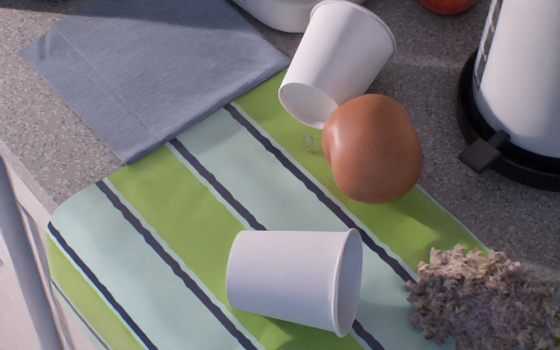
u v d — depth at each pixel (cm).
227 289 99.5
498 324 98.7
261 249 98.8
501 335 97.8
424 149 113.1
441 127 114.6
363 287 104.2
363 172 104.5
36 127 116.2
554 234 107.1
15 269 145.3
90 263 107.4
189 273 105.5
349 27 111.9
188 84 118.1
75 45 121.8
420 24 122.6
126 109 116.6
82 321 113.9
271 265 98.0
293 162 112.4
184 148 113.8
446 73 118.6
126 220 108.9
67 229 109.3
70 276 110.5
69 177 112.5
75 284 110.4
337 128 105.9
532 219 108.1
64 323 148.3
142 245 107.2
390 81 118.2
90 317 111.4
